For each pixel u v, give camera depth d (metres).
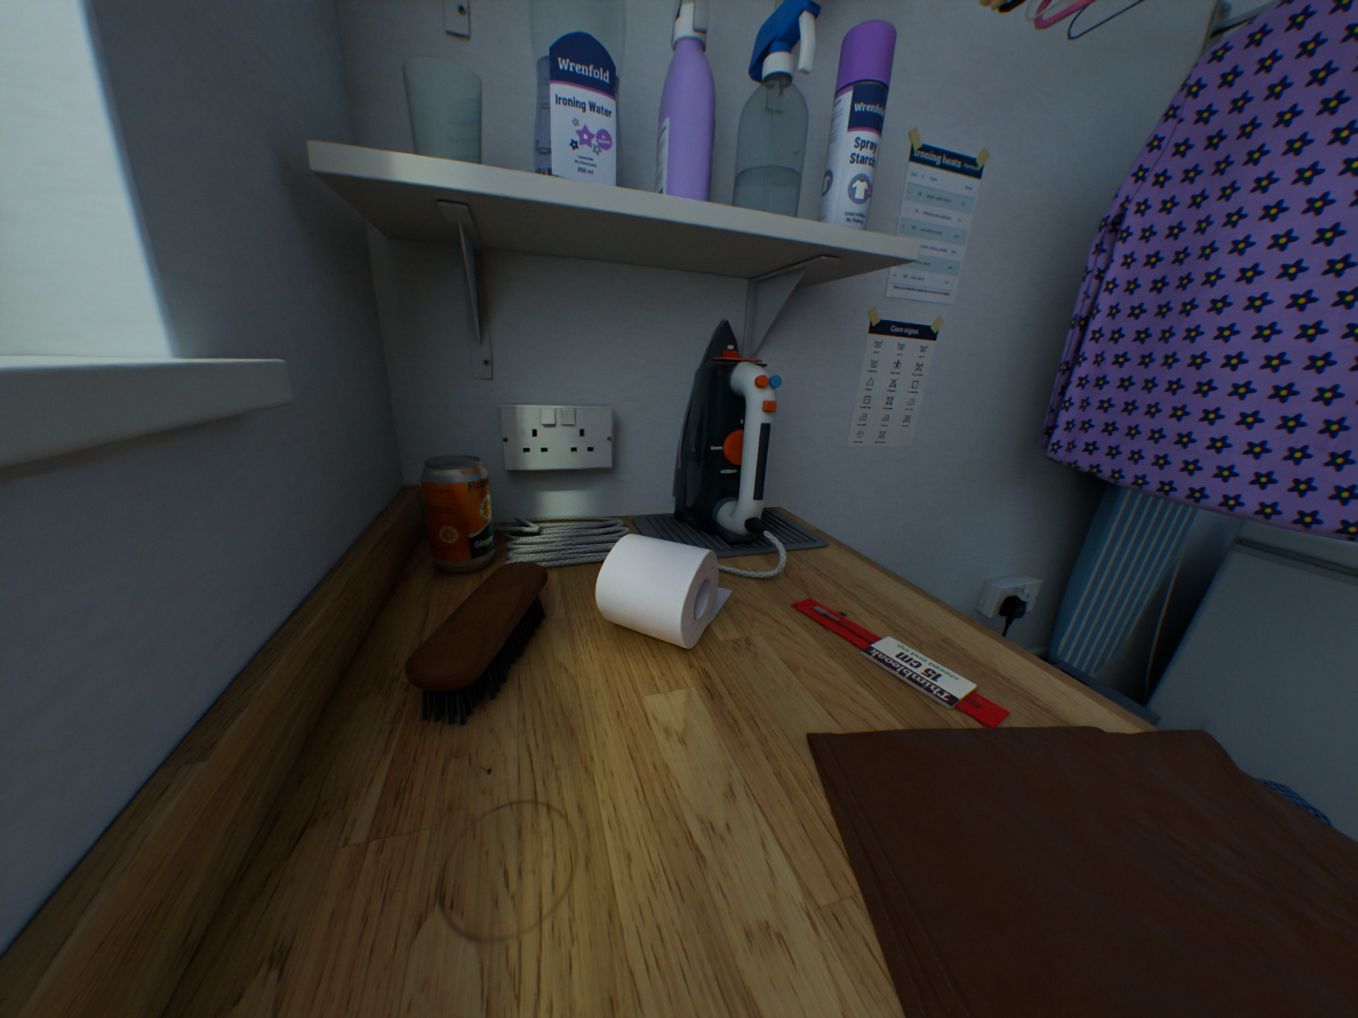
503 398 0.567
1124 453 0.647
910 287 0.690
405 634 0.363
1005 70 0.618
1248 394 0.512
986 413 0.833
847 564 0.540
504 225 0.411
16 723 0.126
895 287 0.682
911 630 0.406
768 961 0.171
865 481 0.798
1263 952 0.170
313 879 0.189
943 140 0.626
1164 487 0.595
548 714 0.289
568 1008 0.155
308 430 0.322
